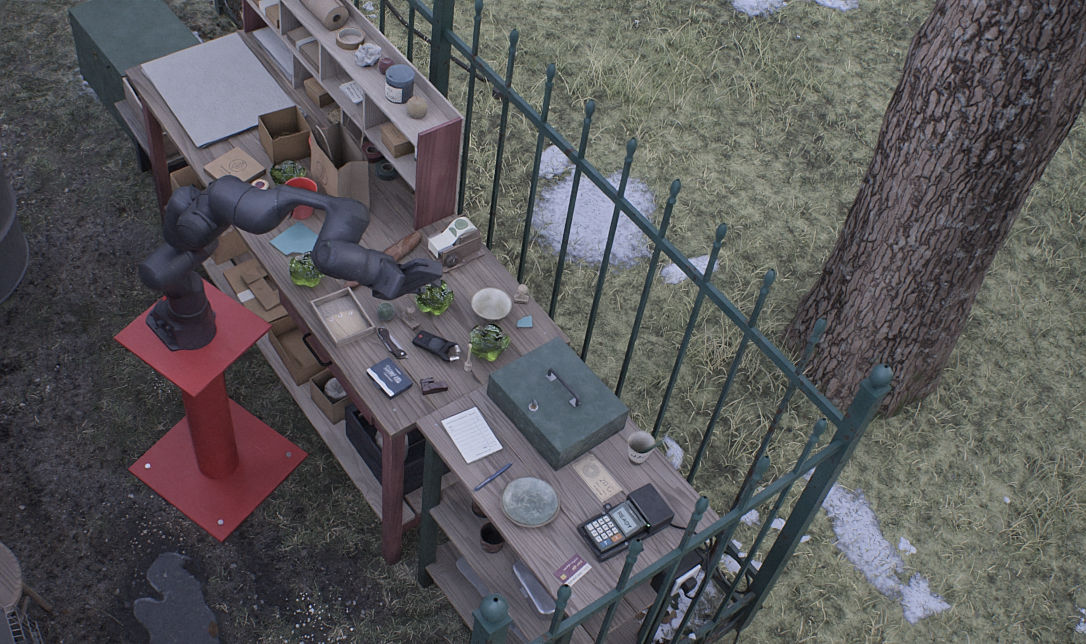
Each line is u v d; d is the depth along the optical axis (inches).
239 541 149.08
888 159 148.98
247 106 151.15
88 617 139.29
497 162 153.71
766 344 122.49
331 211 105.76
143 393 161.61
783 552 132.67
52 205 182.04
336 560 149.24
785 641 149.20
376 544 151.48
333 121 151.40
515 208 192.55
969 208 144.83
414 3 153.91
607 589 111.39
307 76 155.46
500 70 216.12
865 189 156.56
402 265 106.52
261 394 164.14
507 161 200.51
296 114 147.77
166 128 147.83
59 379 161.16
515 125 206.49
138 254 177.69
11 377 160.23
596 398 121.25
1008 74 129.47
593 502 117.45
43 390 159.61
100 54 185.43
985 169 139.30
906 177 146.43
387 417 123.76
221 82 153.67
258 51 159.77
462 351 130.59
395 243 138.10
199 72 154.51
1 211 160.89
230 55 157.44
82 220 180.76
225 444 149.00
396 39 216.91
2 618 108.13
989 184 141.39
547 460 119.50
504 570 128.79
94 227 180.13
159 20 190.46
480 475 117.86
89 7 190.94
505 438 121.08
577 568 112.42
